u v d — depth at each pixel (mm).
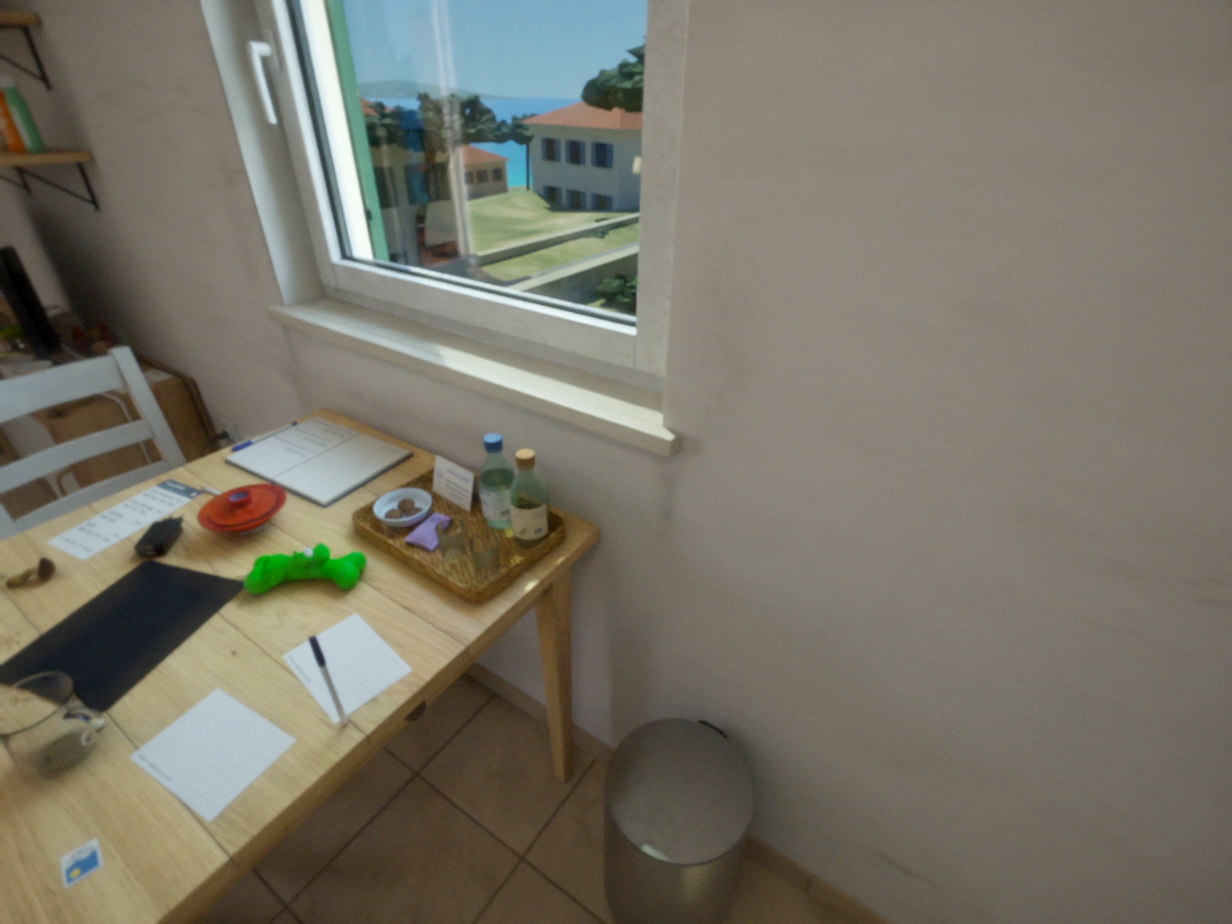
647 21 713
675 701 1170
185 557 934
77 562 917
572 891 1200
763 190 653
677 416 856
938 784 891
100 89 1362
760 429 790
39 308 1715
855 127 578
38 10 1364
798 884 1204
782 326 710
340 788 1367
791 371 729
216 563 924
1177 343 515
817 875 1167
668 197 798
